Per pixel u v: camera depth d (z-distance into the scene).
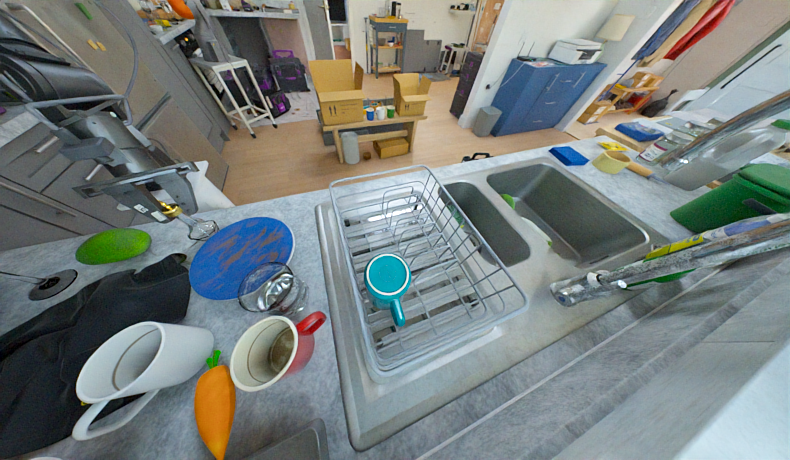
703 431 0.152
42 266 0.361
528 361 0.311
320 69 1.591
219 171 1.676
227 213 0.464
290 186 1.809
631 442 0.169
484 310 0.339
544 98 2.356
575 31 2.187
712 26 2.602
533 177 0.729
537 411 0.237
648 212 0.552
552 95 2.362
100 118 0.264
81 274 0.356
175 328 0.252
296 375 0.284
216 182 1.592
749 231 0.188
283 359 0.290
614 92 3.004
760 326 0.238
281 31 3.245
